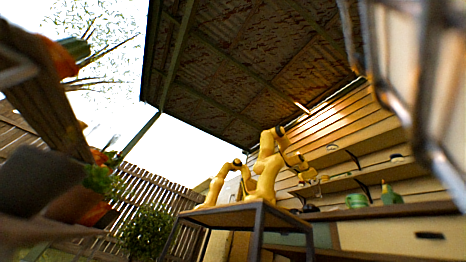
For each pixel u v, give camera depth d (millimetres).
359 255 707
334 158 1621
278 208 717
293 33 1770
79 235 489
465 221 528
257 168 1099
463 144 212
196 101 2856
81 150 823
